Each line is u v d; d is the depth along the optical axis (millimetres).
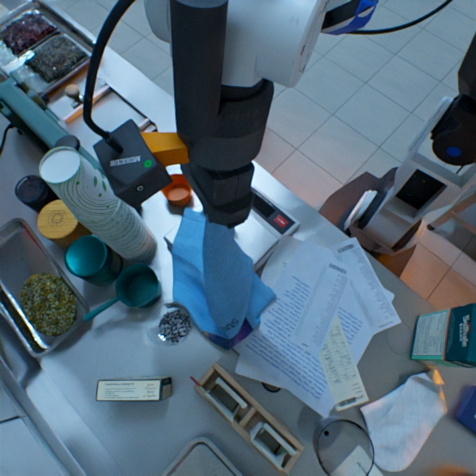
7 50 936
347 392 610
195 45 193
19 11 976
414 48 2092
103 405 614
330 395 609
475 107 645
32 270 706
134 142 290
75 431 558
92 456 540
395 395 598
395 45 2105
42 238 733
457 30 2142
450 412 594
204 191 368
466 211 1459
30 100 687
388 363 626
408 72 2023
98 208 468
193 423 600
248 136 290
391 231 971
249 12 205
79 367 638
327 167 1803
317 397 607
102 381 546
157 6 222
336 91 1983
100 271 623
